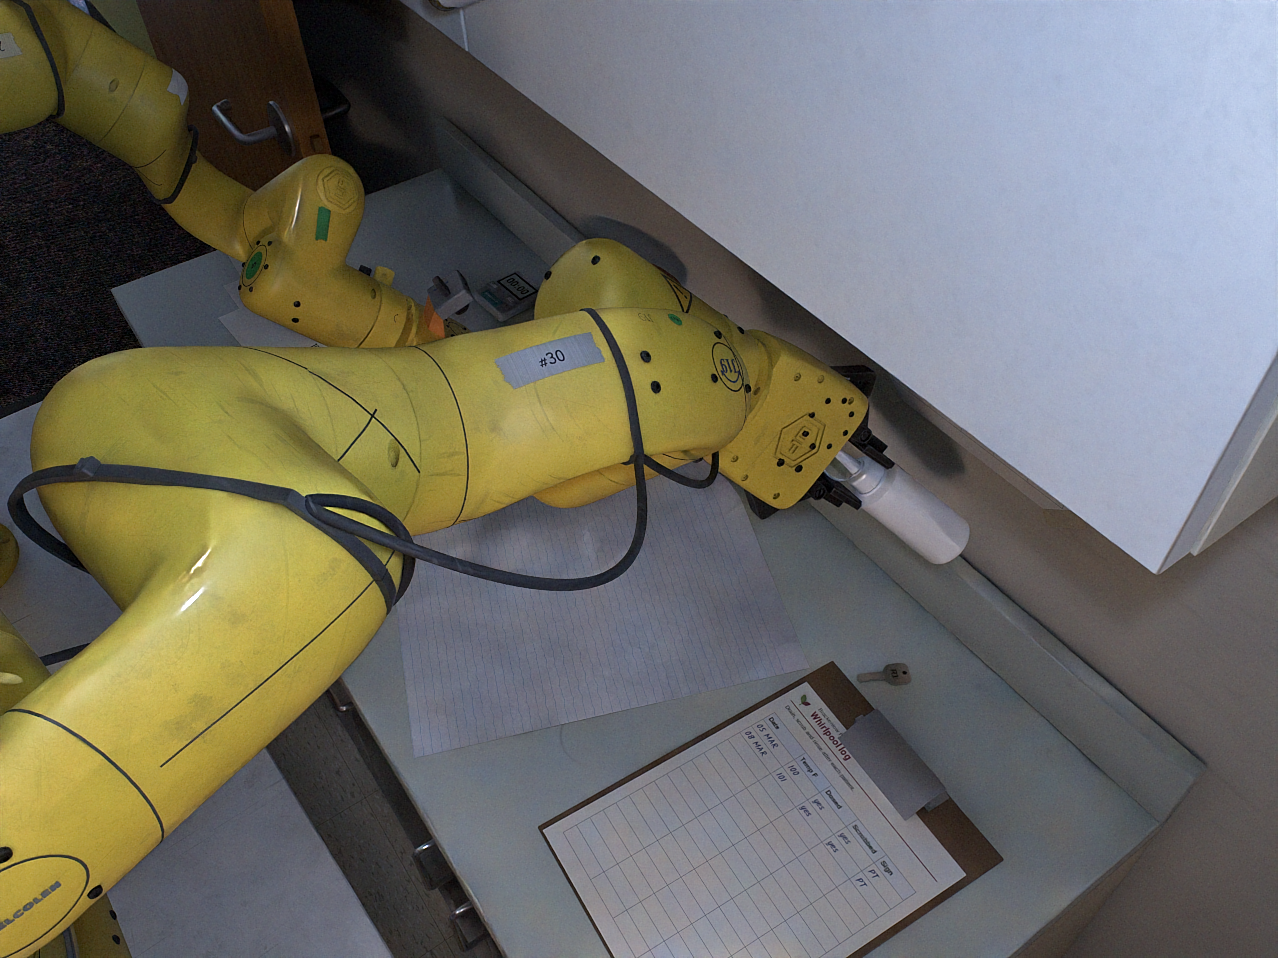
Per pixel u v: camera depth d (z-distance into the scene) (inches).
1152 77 11.55
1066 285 13.77
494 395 18.24
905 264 16.15
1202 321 12.36
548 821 36.09
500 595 42.69
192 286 57.13
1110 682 36.01
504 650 40.91
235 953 32.92
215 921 33.60
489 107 57.23
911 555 40.87
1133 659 34.58
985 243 14.61
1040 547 35.95
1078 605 35.64
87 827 12.07
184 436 13.38
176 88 33.38
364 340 37.97
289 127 63.00
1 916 11.77
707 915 33.81
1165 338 12.88
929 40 13.87
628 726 38.59
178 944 33.15
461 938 45.18
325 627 13.40
